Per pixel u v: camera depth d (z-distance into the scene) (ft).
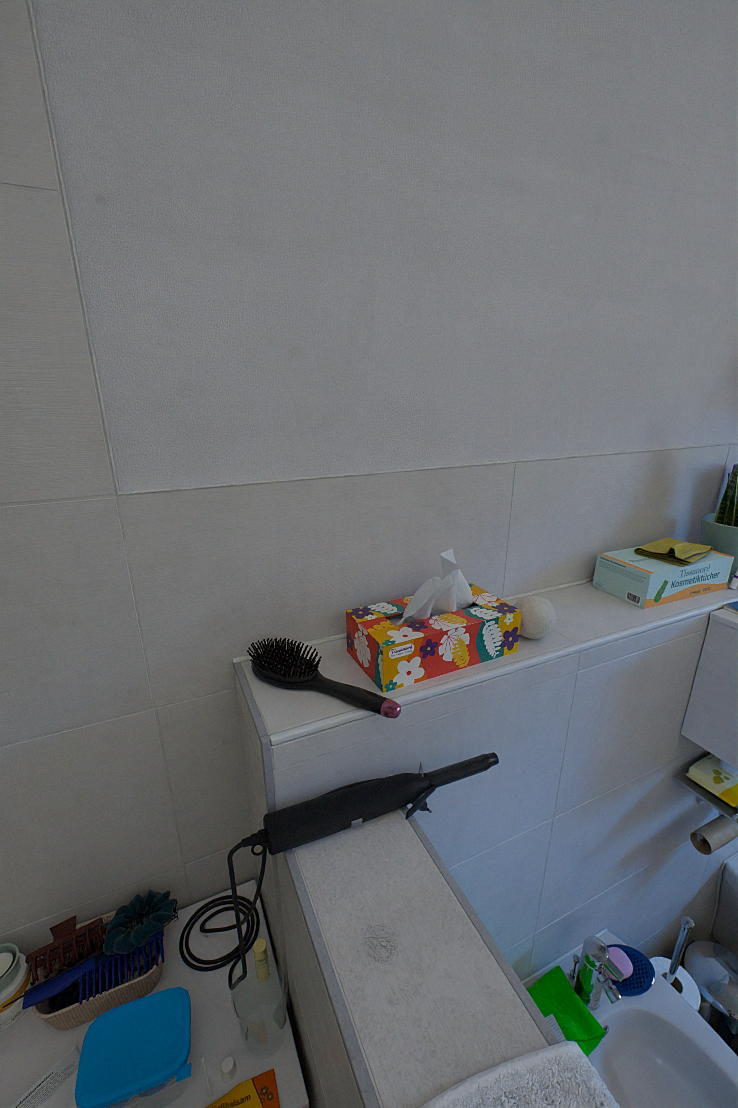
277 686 2.080
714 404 3.270
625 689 2.688
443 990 1.341
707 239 2.795
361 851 1.743
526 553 2.885
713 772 3.132
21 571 1.790
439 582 2.056
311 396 2.088
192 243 1.739
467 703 2.163
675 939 4.259
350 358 2.111
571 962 3.327
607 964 2.927
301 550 2.250
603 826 3.059
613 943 3.440
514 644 2.324
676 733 3.104
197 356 1.855
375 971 1.385
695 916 4.302
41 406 1.667
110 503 1.849
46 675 1.936
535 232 2.311
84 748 2.092
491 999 1.321
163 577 2.018
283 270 1.893
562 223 2.358
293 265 1.903
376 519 2.373
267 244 1.842
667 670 2.820
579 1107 1.106
